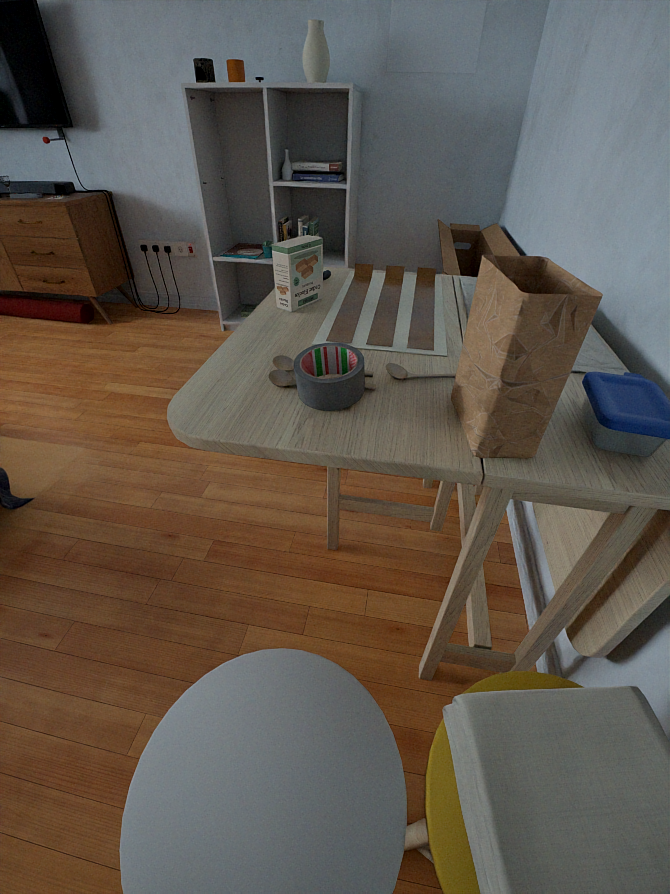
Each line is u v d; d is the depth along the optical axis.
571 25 1.329
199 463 1.556
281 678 0.551
